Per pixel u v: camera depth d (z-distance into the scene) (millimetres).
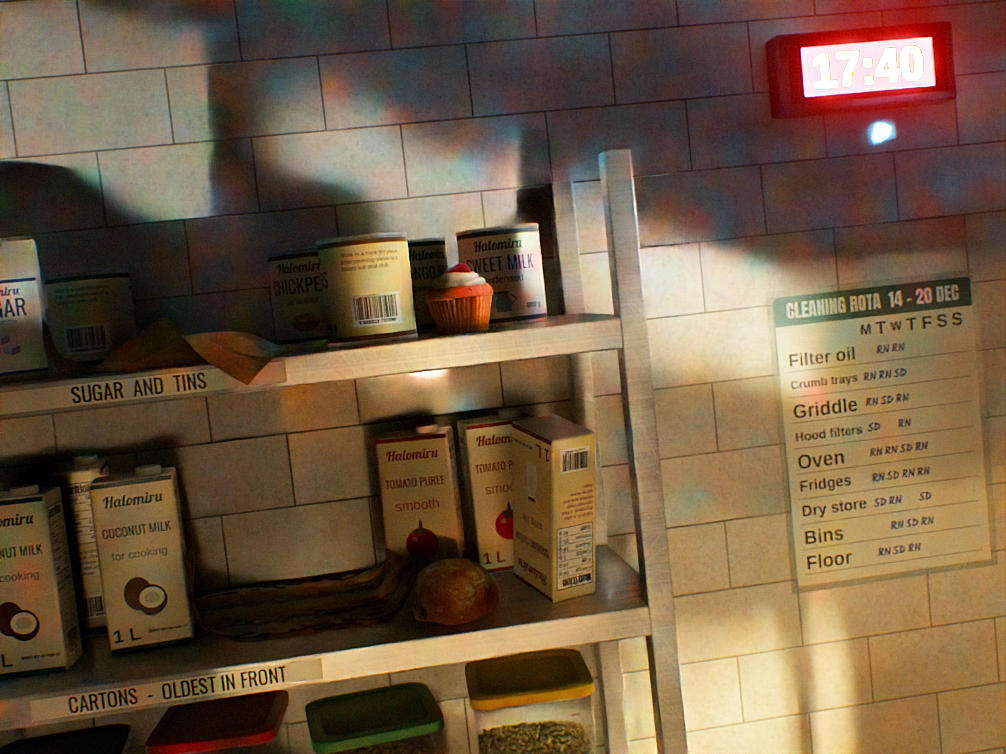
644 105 1598
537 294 1367
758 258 1633
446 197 1570
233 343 1225
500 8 1564
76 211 1507
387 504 1427
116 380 1180
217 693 1212
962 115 1660
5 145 1491
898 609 1692
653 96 1599
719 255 1625
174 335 1350
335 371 1209
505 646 1250
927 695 1707
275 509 1564
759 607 1664
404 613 1343
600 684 1608
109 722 1552
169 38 1510
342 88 1543
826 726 1688
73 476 1401
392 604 1365
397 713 1351
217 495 1553
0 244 1267
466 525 1600
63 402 1174
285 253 1391
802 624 1674
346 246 1230
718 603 1655
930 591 1697
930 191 1660
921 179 1658
